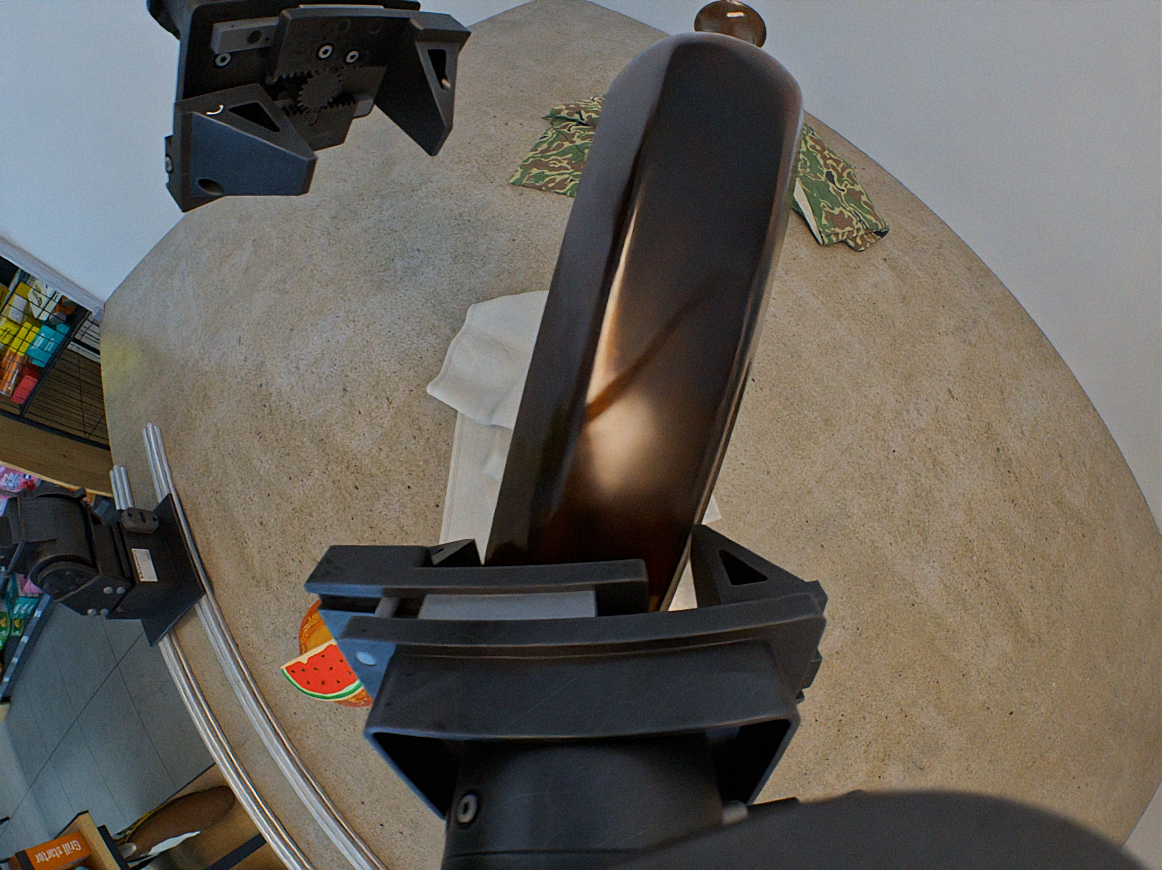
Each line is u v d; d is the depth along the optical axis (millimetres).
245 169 106
